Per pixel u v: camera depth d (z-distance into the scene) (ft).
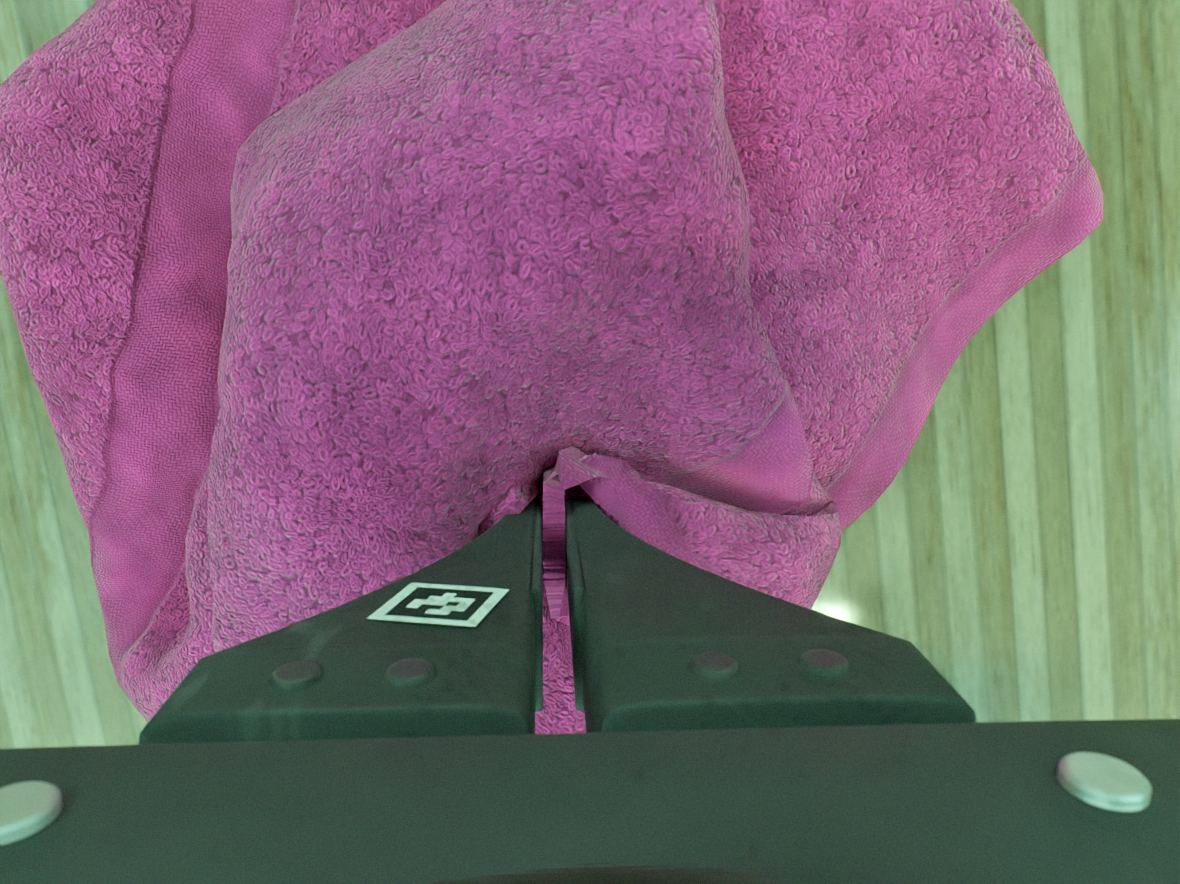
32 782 0.196
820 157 0.500
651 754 0.211
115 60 0.521
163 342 0.548
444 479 0.438
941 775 0.202
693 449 0.478
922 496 0.617
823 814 0.189
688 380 0.454
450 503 0.442
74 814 0.190
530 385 0.442
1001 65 0.472
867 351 0.530
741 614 0.310
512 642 0.291
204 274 0.556
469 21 0.425
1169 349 0.602
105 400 0.545
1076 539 0.620
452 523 0.445
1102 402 0.607
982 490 0.616
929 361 0.556
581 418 0.469
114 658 0.573
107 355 0.538
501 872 0.172
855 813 0.189
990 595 0.626
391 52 0.448
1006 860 0.175
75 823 0.187
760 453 0.475
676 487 0.501
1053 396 0.607
